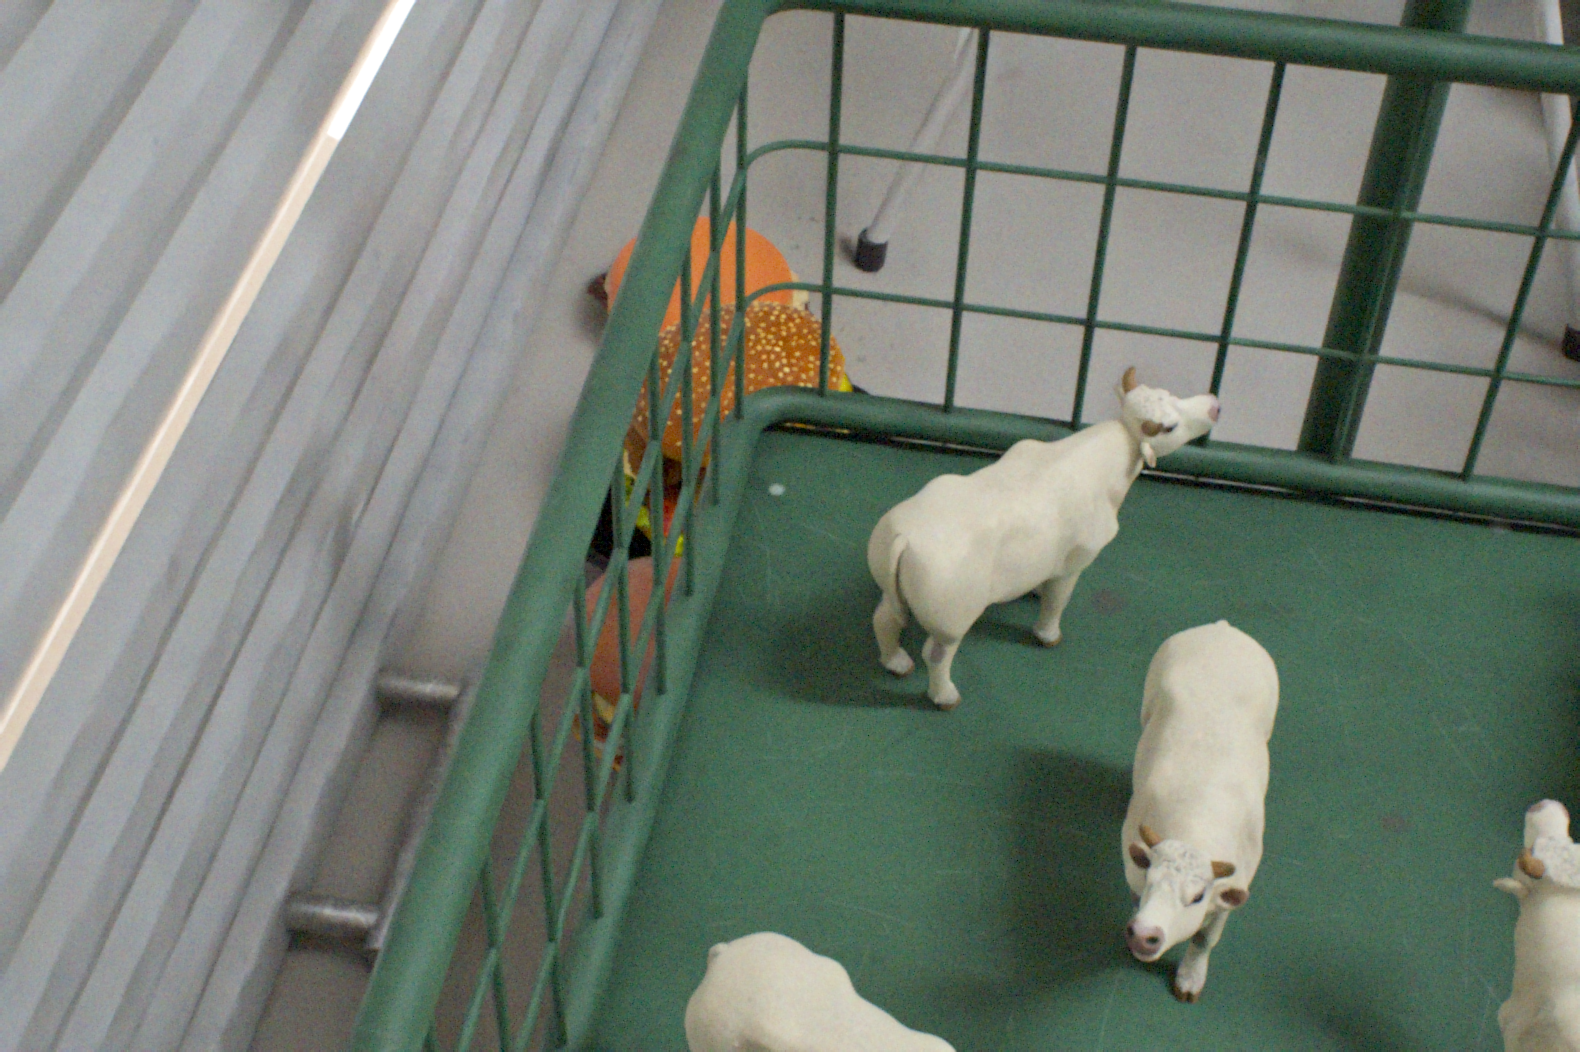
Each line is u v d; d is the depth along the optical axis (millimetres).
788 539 881
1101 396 1352
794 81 1576
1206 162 1518
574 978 719
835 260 1438
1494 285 1431
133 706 893
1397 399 1354
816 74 1582
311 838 1074
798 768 802
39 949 835
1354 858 778
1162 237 1460
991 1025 729
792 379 1177
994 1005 735
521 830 1120
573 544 589
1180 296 1419
